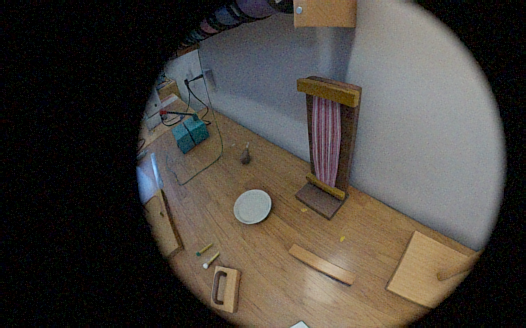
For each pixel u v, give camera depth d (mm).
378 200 398
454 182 241
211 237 313
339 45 236
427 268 248
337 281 264
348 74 261
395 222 348
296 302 234
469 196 230
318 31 238
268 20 272
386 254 297
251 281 256
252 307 218
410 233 325
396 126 264
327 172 344
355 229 341
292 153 518
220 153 516
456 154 216
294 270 279
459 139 201
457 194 247
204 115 722
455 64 149
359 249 309
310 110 280
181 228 316
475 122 170
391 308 215
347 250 309
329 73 281
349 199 396
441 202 280
